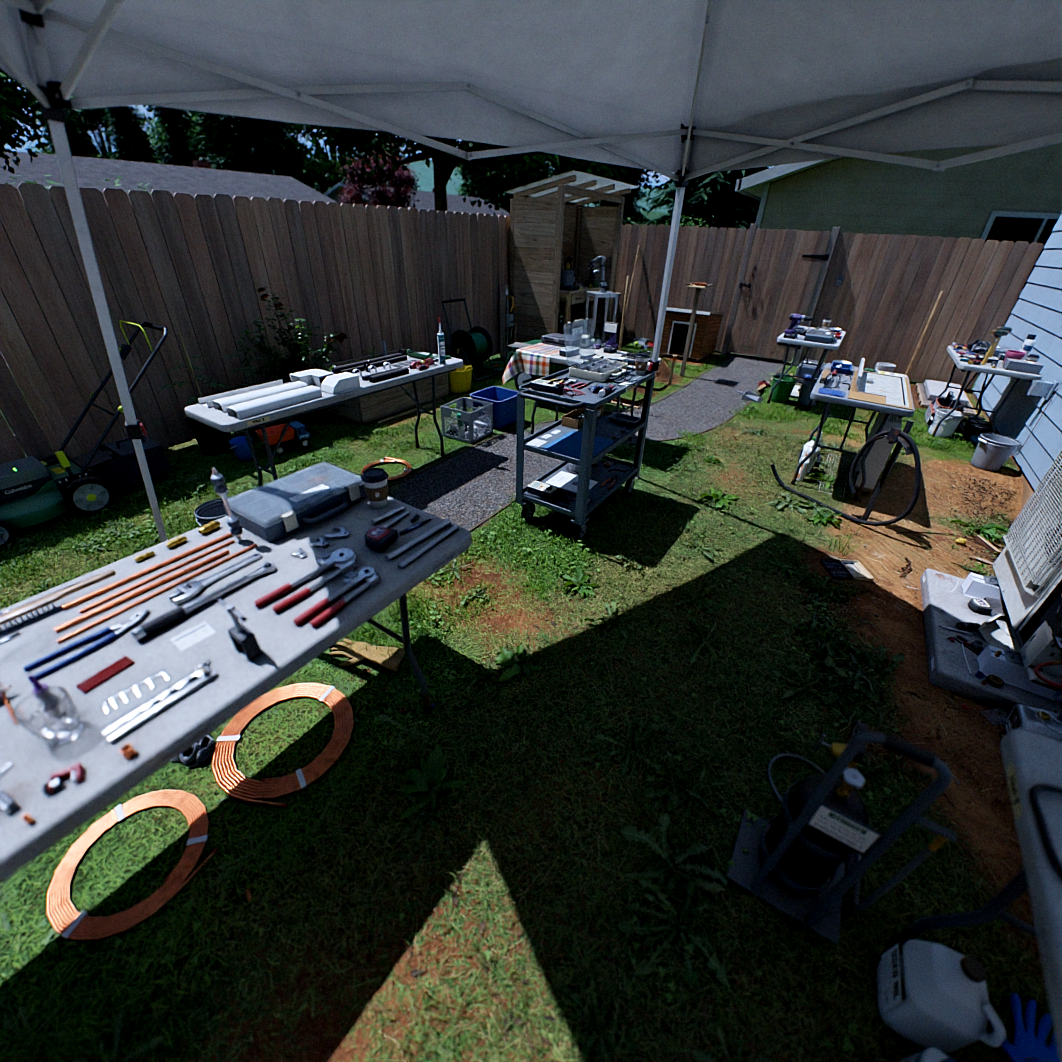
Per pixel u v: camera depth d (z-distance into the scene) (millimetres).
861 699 1899
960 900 1316
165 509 2998
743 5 1464
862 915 1281
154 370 3505
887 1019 1084
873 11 1268
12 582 2349
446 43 1456
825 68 1541
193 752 1571
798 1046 1063
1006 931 1249
